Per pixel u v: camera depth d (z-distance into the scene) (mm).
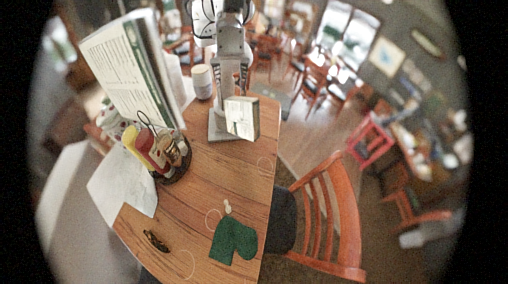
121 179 309
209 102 626
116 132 289
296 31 3704
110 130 268
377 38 1815
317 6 2653
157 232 261
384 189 1261
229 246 284
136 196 297
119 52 117
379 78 2175
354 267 201
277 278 712
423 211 961
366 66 2392
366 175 1390
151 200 306
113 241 402
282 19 3868
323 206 1092
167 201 320
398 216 976
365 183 1302
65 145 574
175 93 504
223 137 484
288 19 3863
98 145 1012
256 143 507
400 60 1491
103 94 1702
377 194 1203
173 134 340
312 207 1080
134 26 95
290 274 731
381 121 1051
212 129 501
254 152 480
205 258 256
